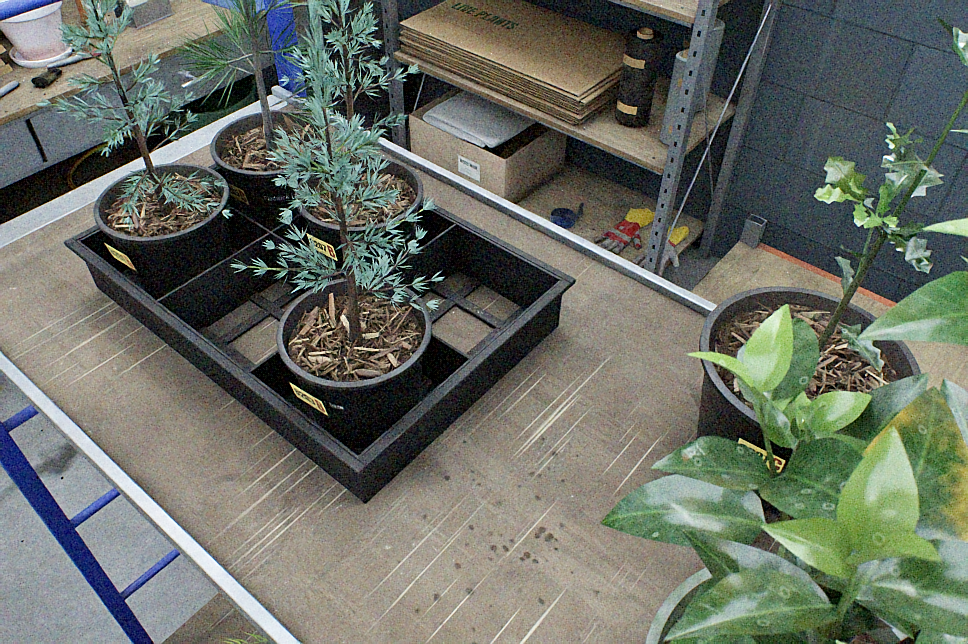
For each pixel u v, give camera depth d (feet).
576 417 2.427
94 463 2.259
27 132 6.242
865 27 6.680
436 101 9.355
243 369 2.262
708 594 0.895
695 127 7.476
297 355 2.128
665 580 2.050
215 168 2.978
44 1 2.753
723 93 7.879
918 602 0.812
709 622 0.880
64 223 3.076
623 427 2.402
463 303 2.761
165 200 2.570
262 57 7.668
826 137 7.433
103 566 6.270
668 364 2.587
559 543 2.122
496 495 2.226
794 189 7.949
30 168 6.395
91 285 2.825
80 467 6.930
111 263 2.802
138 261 2.537
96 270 2.694
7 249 2.961
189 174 2.732
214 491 2.224
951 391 1.194
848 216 7.727
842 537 0.829
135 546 6.397
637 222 8.764
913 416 1.027
